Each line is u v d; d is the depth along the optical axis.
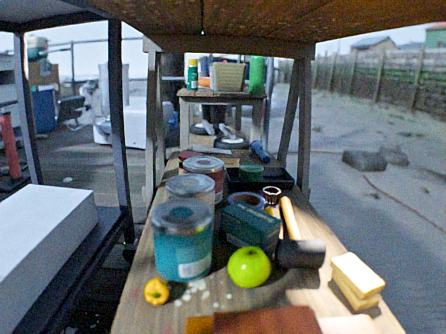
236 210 0.559
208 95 1.397
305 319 0.324
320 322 0.346
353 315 0.367
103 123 2.238
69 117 1.889
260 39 0.840
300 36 0.737
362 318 0.344
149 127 0.836
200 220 0.428
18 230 0.460
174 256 0.421
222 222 0.567
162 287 0.391
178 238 0.408
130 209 0.789
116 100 0.658
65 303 0.433
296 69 0.934
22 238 0.438
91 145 2.201
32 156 0.728
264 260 0.423
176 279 0.440
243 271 0.408
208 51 0.846
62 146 2.153
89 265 0.549
